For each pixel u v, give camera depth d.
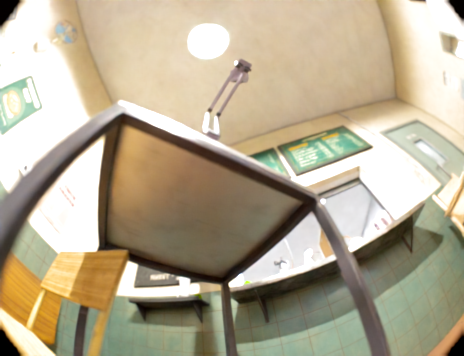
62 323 0.482
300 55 1.951
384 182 1.199
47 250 0.702
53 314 0.428
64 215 0.990
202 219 0.533
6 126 0.439
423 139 1.284
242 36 1.785
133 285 1.230
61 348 0.303
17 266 0.342
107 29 1.396
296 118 2.473
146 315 0.976
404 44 1.327
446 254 0.470
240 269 0.674
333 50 1.883
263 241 0.625
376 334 0.160
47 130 0.926
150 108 2.188
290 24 1.689
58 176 0.148
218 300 0.992
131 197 0.466
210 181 0.461
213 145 0.400
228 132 2.514
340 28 1.660
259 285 0.778
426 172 1.011
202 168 0.438
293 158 1.855
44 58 0.728
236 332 0.783
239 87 2.176
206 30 1.109
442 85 0.979
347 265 0.314
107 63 1.698
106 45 1.539
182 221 0.532
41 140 0.853
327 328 0.631
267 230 0.591
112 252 0.386
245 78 0.843
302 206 0.528
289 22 1.672
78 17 1.055
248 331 0.772
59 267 0.333
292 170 1.733
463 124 0.804
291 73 2.099
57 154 0.144
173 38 1.703
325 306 0.742
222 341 0.750
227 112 2.353
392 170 1.243
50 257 0.704
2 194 0.400
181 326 0.877
